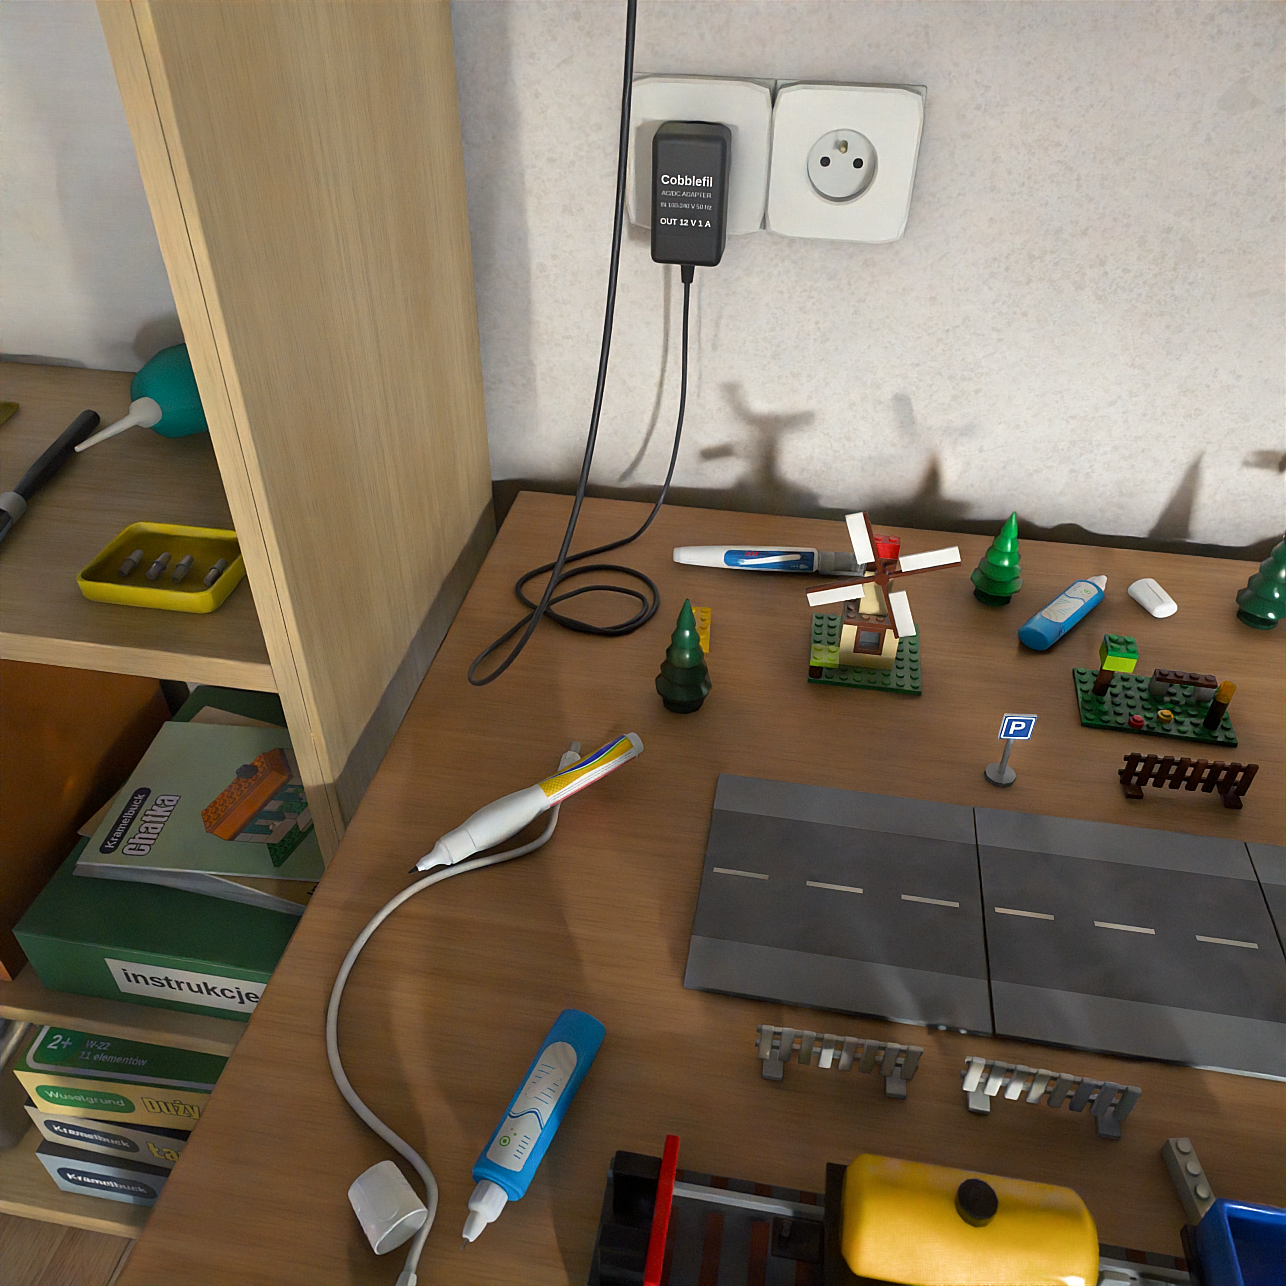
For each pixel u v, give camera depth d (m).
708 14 0.595
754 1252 0.369
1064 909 0.488
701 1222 0.377
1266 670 0.627
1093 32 0.570
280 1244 0.376
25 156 0.684
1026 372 0.688
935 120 0.608
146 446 0.683
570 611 0.666
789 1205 0.377
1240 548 0.738
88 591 0.545
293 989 0.455
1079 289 0.651
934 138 0.614
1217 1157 0.403
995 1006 0.448
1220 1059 0.430
